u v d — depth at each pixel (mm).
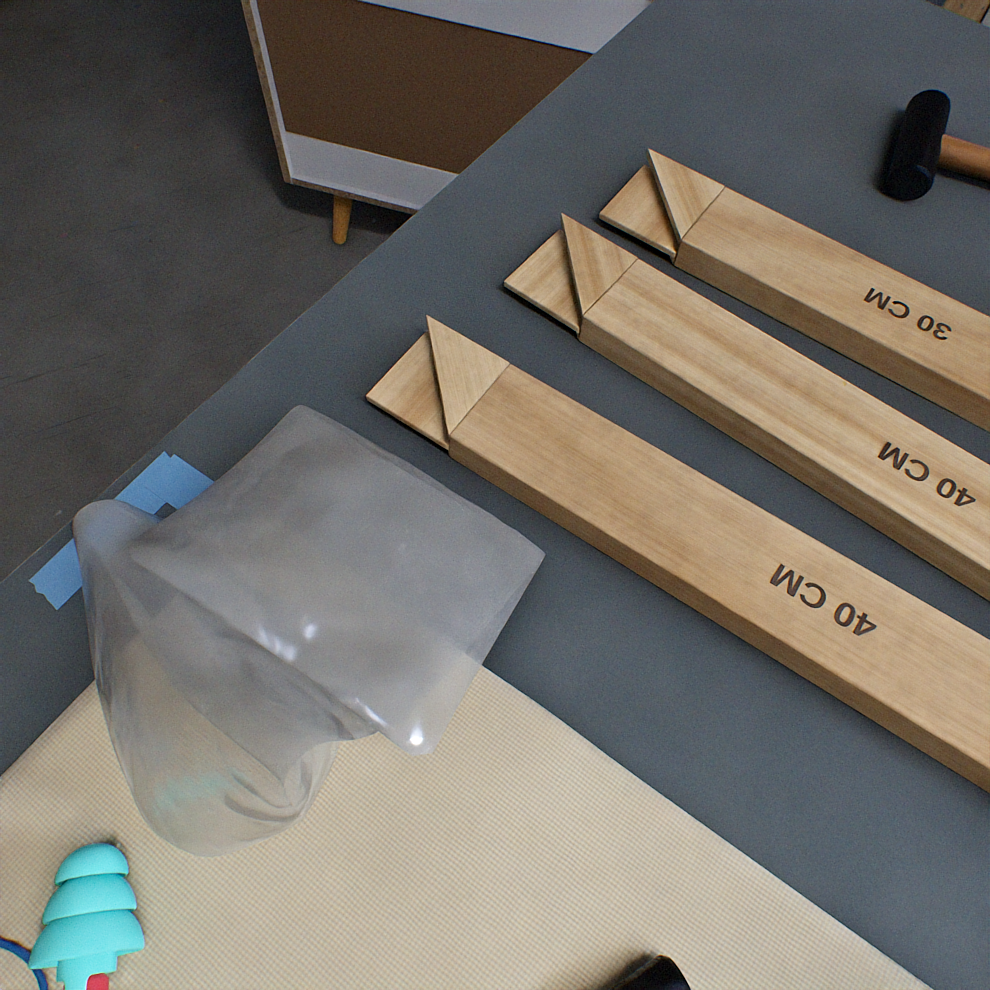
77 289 1528
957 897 270
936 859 276
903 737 292
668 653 306
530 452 324
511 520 330
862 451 330
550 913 263
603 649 306
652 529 310
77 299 1517
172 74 1825
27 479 1338
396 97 1254
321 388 357
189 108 1774
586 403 358
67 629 303
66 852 266
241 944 256
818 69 474
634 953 258
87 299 1518
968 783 288
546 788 279
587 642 307
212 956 254
